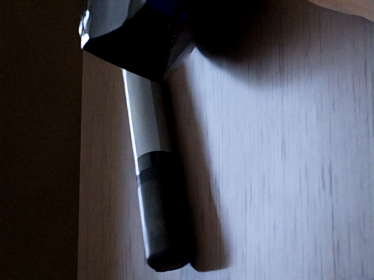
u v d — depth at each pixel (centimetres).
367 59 26.8
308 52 30.3
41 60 69.1
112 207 51.9
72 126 68.6
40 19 69.6
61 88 69.0
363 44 27.0
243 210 34.5
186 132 41.1
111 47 36.3
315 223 29.0
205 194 38.3
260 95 33.7
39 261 66.8
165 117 42.7
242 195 34.7
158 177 40.4
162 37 34.7
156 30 34.3
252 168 34.0
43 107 68.4
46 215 67.3
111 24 35.3
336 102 28.3
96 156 56.2
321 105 29.2
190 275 39.3
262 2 34.2
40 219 67.1
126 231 48.9
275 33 32.9
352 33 27.7
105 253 52.6
